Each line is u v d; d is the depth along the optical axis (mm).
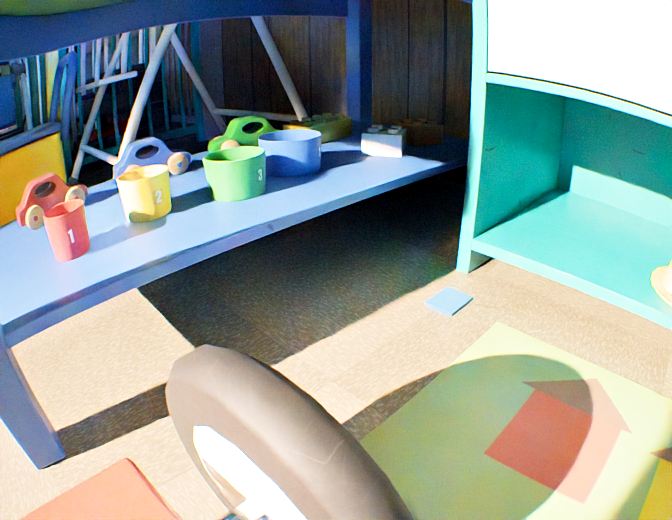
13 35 407
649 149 622
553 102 666
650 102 335
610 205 729
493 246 563
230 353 183
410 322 512
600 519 250
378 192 547
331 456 147
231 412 161
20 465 279
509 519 272
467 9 782
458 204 865
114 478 178
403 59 955
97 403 380
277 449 149
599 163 715
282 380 170
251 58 1345
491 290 572
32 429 272
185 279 608
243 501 200
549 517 266
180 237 410
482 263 638
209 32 1343
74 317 516
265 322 515
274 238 726
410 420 373
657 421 330
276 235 737
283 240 719
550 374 415
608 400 371
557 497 282
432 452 340
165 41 748
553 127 698
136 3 533
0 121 831
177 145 1491
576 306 531
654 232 621
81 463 305
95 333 487
